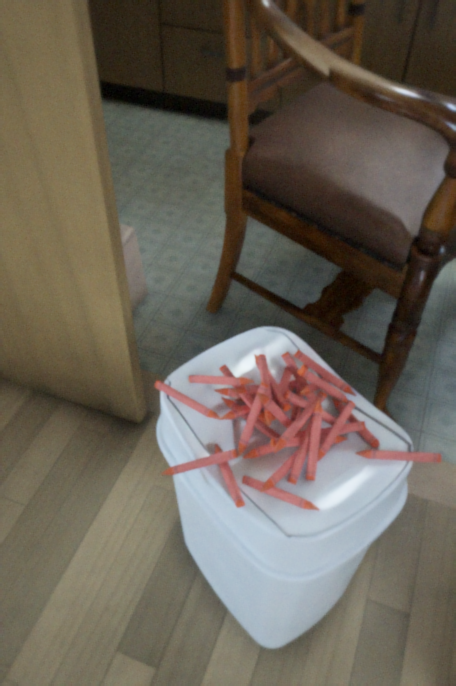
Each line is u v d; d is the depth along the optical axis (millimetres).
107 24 2114
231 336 1482
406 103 826
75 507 1158
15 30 730
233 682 952
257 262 1683
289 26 920
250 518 680
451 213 898
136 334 1483
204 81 2131
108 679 953
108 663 969
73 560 1086
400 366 1159
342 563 723
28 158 869
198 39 2033
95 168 836
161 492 1183
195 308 1550
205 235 1768
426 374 1402
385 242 1008
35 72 762
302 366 821
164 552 1098
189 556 1093
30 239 993
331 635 1002
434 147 1114
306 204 1091
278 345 858
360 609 1031
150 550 1100
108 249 941
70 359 1207
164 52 2109
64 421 1299
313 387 772
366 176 1058
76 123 794
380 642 995
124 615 1021
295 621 894
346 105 1225
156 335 1482
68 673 958
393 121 1175
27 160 872
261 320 1522
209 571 1004
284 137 1147
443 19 1731
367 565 1085
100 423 1296
